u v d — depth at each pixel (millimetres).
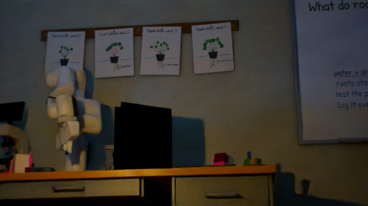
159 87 3378
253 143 3240
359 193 3114
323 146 3194
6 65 3514
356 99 3224
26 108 3434
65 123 2644
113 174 2519
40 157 3351
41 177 2550
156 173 2500
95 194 2536
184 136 3291
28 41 3538
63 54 3478
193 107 3327
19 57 3518
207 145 3264
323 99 3243
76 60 3459
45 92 3446
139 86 3393
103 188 2539
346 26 3332
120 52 3442
